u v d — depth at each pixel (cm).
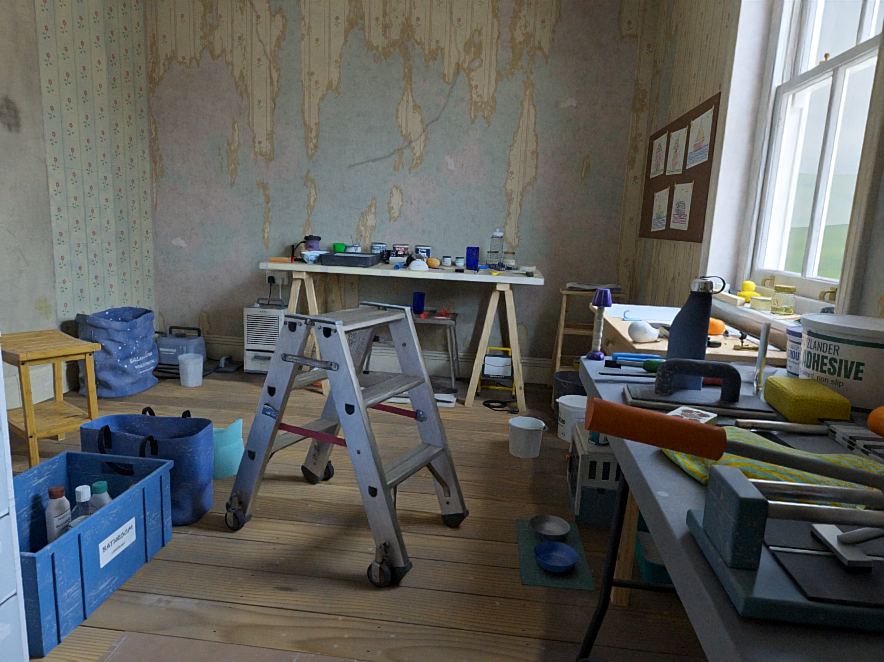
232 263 421.0
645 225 357.5
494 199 393.6
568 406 300.4
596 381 119.3
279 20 388.3
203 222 418.0
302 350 184.7
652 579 179.4
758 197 225.2
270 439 194.5
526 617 165.6
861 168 138.6
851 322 109.4
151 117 408.8
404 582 178.8
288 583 175.6
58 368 266.1
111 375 336.3
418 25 379.5
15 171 300.9
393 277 410.2
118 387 336.4
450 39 378.9
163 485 188.7
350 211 405.4
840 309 143.3
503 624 162.2
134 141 393.1
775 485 54.3
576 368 356.5
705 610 50.2
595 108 376.8
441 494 212.6
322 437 187.7
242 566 182.9
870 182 133.2
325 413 233.0
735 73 226.5
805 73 197.5
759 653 43.7
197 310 430.1
